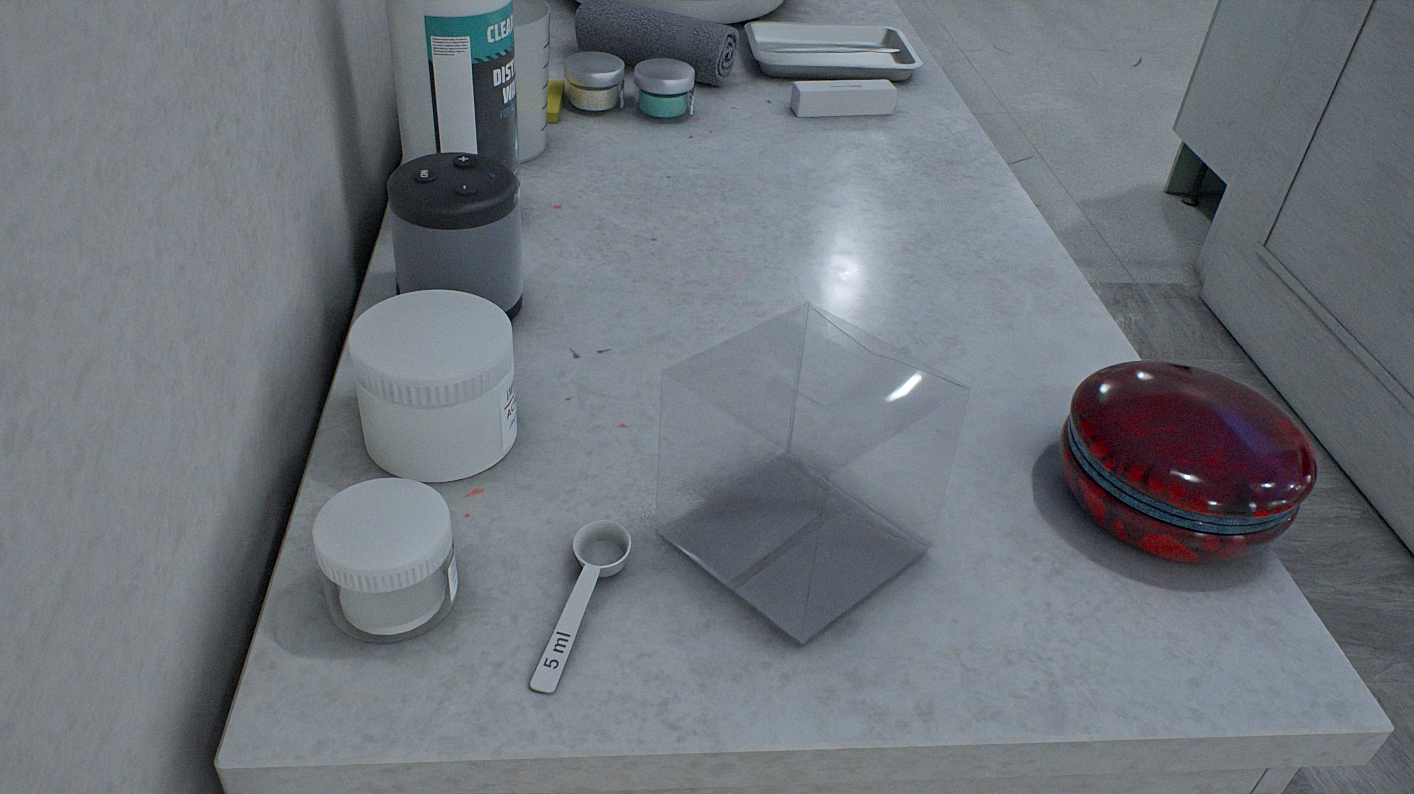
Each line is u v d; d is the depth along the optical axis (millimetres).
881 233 827
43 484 341
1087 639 518
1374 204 1948
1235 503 524
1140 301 2482
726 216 832
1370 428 1957
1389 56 1913
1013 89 3486
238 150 530
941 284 772
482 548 540
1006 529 575
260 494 567
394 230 647
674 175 882
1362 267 1978
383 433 560
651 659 492
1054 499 597
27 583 331
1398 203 1891
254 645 484
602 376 659
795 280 764
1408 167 1868
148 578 423
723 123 971
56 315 349
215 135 497
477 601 512
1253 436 552
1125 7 4264
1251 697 497
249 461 548
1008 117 3298
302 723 454
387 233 779
